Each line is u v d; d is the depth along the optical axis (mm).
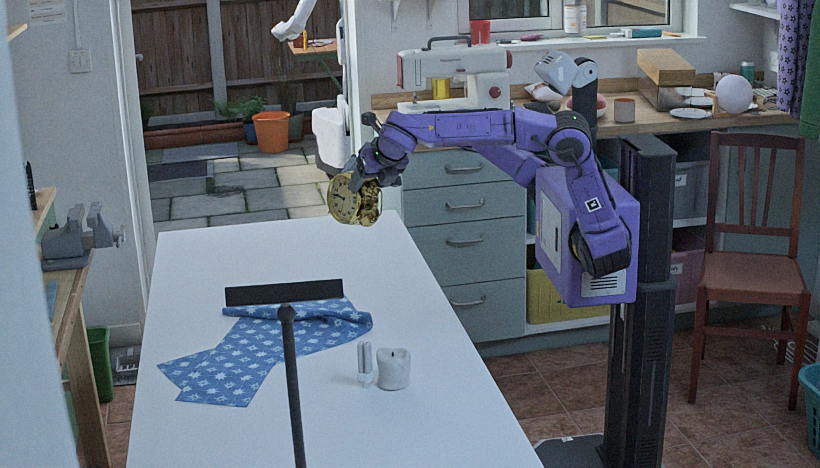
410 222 3517
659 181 2226
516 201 3572
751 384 3502
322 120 6241
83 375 2696
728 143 3463
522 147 1946
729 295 3234
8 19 3528
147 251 4219
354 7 3790
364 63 3871
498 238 3605
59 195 3789
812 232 3887
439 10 3861
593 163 1953
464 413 1962
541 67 2195
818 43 2834
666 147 2260
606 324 3899
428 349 2243
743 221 3506
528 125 1917
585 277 2209
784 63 3077
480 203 3511
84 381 2702
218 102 7625
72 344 2660
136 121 4032
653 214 2251
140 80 7498
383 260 2785
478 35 3936
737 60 4187
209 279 2698
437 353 2222
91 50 3636
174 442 1887
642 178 2234
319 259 2812
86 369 2692
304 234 3019
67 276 2380
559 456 2681
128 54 3935
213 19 7409
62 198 3795
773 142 3411
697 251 3843
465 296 3654
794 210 3432
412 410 1983
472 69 3488
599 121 3606
